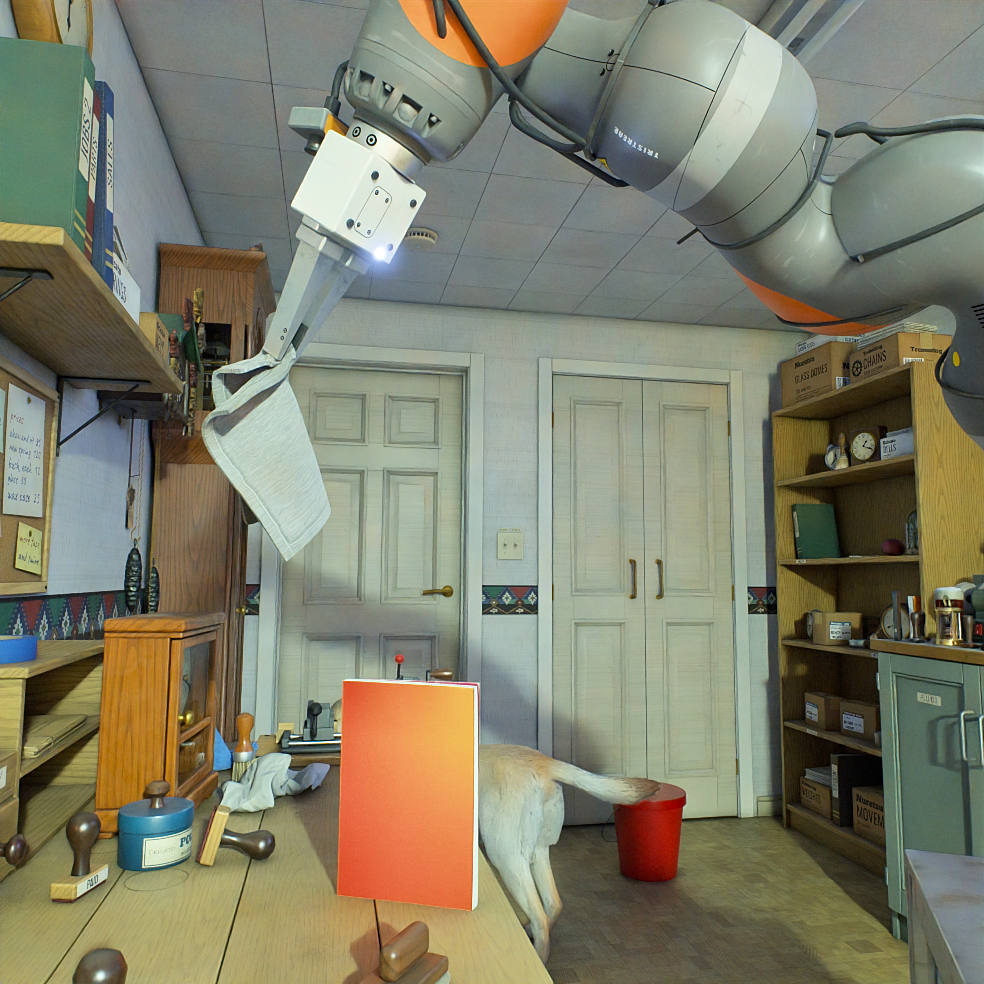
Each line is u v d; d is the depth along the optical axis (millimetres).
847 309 675
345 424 3455
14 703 836
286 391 622
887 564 3238
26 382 1204
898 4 1642
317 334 3363
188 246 2091
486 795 2267
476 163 2287
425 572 3465
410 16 515
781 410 3514
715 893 2675
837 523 3565
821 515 3527
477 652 3353
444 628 3450
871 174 619
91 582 1607
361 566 3403
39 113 894
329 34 1745
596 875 2829
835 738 3083
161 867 849
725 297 3362
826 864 2955
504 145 2189
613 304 3459
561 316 3597
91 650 1062
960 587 2463
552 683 3418
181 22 1712
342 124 605
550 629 3427
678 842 2824
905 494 3148
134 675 968
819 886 2743
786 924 2440
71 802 1067
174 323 1686
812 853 3072
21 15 1144
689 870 2884
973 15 1673
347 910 748
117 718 961
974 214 577
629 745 3462
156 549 2075
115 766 956
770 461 3738
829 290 666
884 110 2013
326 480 3417
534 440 3512
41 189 886
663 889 2707
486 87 548
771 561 3687
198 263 2115
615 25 610
